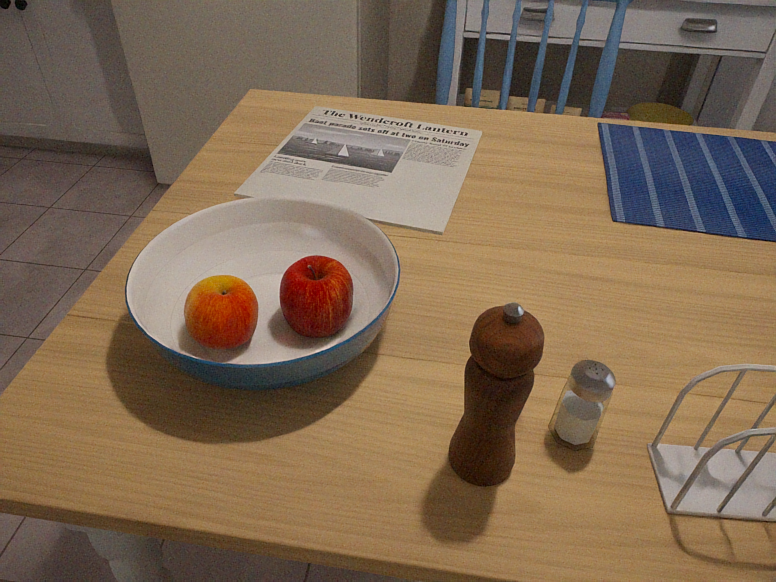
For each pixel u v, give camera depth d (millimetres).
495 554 446
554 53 2399
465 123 1000
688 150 937
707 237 764
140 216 2095
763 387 575
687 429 536
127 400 547
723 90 2383
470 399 439
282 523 461
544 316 645
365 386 566
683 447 516
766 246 752
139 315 544
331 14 1705
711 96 2405
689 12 1694
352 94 1851
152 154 2105
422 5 2357
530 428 533
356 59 1786
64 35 2041
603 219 790
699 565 443
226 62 1845
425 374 579
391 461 504
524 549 449
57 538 1216
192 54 1845
